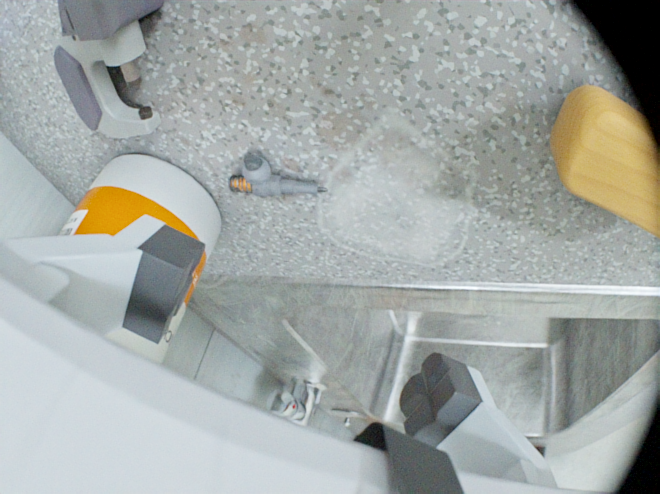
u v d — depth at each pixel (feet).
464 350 2.049
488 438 0.207
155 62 0.440
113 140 0.620
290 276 0.866
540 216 0.441
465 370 0.255
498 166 0.408
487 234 0.524
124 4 0.287
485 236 0.530
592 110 0.198
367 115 0.428
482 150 0.400
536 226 0.461
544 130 0.327
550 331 1.630
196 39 0.393
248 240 0.787
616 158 0.207
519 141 0.360
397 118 0.415
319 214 0.637
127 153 0.645
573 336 1.455
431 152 0.439
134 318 0.221
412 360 2.191
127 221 0.560
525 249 0.512
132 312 0.219
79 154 0.688
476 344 2.023
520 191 0.424
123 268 0.195
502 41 0.264
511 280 0.593
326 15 0.322
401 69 0.352
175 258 0.210
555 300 0.564
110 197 0.574
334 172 0.538
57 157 0.721
